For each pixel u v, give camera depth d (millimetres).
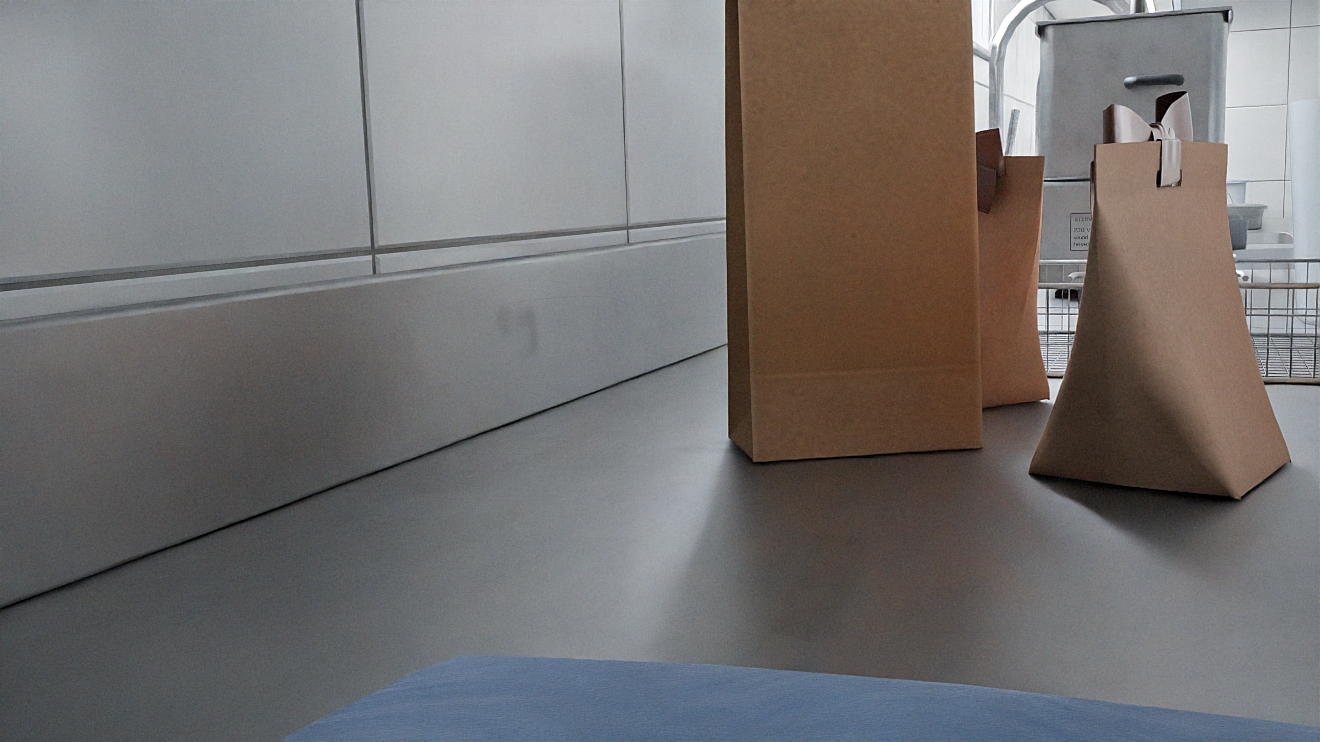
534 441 646
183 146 490
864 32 569
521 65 734
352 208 590
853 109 571
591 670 280
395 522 492
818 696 257
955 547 434
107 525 437
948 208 580
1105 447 499
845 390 580
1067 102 1272
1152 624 353
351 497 536
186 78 491
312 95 561
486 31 697
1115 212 473
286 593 407
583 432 666
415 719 253
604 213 843
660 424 681
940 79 575
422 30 640
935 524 464
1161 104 557
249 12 523
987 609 370
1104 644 339
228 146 513
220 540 474
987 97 2388
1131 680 315
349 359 561
